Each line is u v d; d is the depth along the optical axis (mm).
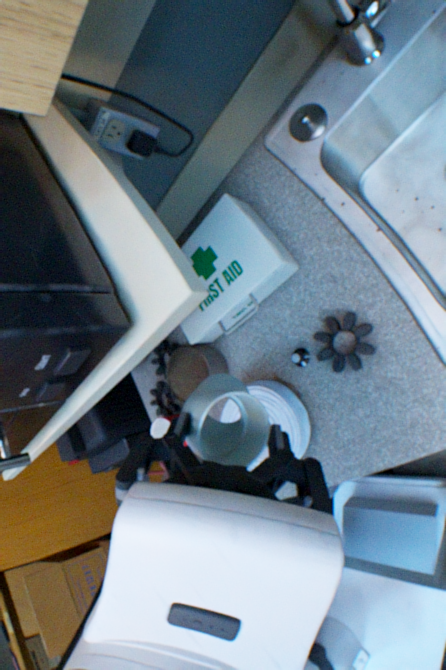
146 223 190
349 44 226
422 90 242
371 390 355
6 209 211
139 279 205
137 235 198
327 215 369
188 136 427
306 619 58
